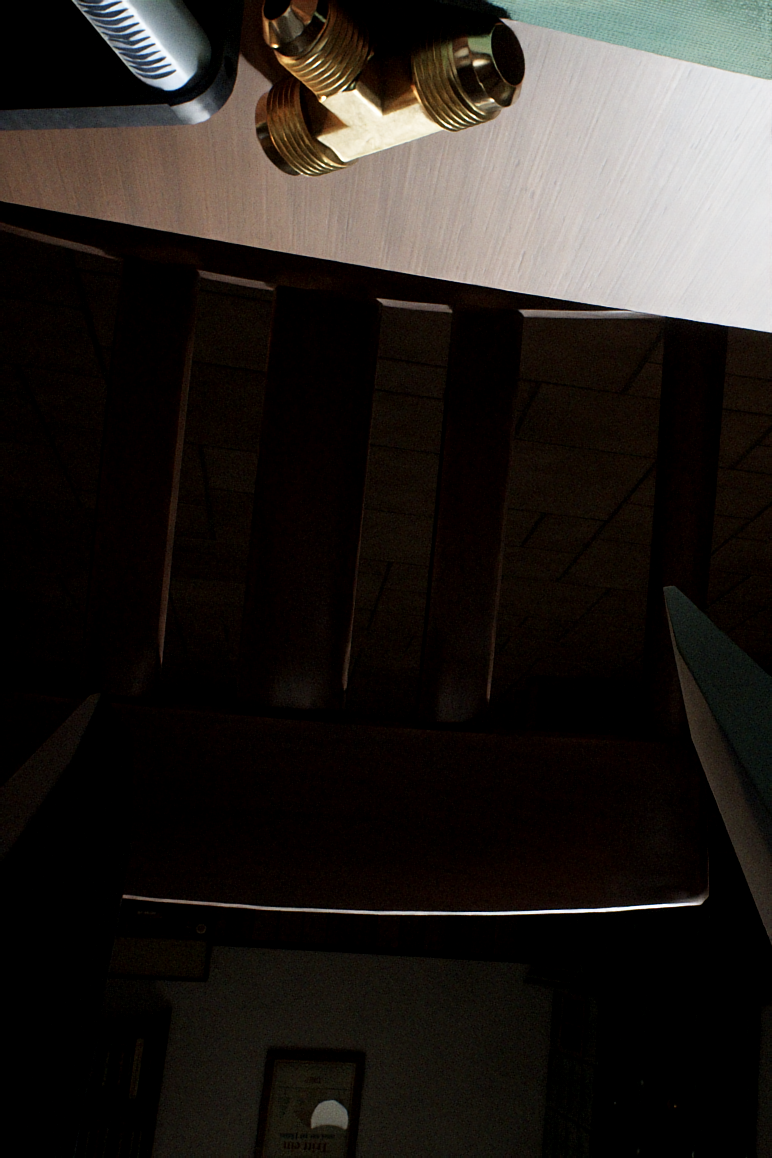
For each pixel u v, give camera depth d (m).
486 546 0.672
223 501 3.128
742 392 2.338
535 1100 5.925
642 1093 5.154
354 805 0.661
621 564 3.409
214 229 0.362
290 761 0.658
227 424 2.652
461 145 0.317
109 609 0.649
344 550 0.669
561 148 0.315
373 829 0.662
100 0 0.211
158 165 0.335
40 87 0.237
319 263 0.675
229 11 0.234
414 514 3.123
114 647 0.650
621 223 0.344
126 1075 5.471
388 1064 5.826
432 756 0.664
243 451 2.798
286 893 0.660
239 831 0.655
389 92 0.275
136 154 0.331
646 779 0.660
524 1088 5.924
